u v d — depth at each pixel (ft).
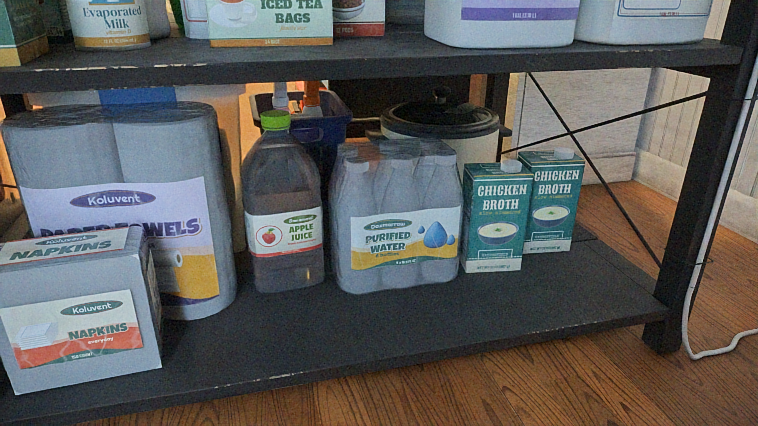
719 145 2.179
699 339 2.780
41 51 1.675
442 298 2.593
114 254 1.907
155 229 2.197
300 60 1.616
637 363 2.606
